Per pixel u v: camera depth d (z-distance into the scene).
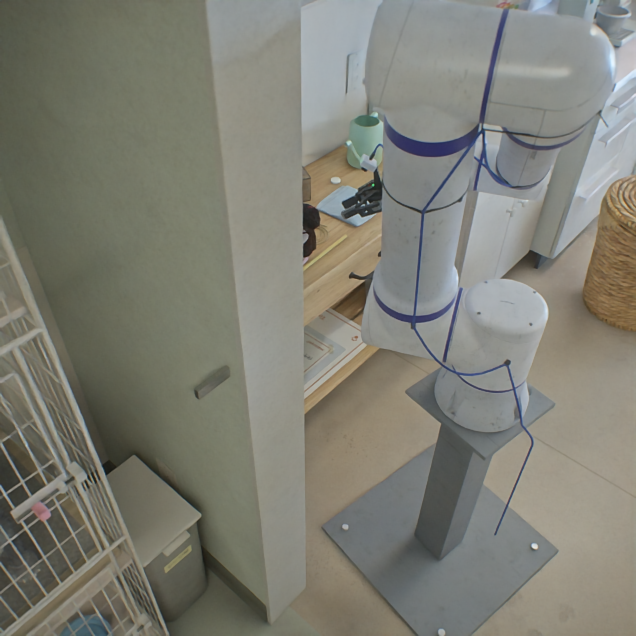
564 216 2.584
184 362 1.172
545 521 1.951
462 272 2.264
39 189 1.193
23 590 1.148
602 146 2.476
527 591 1.798
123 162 0.925
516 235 2.527
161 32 0.710
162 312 1.118
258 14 0.685
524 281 2.750
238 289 0.892
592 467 2.090
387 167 0.943
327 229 1.793
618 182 2.405
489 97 0.762
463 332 1.239
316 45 1.814
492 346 1.220
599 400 2.289
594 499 2.006
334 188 1.942
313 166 2.031
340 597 1.781
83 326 1.455
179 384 1.248
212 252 0.893
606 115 2.321
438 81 0.767
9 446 1.371
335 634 1.711
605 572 1.840
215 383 1.045
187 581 1.660
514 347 1.212
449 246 1.060
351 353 2.133
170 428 1.429
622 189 2.368
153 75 0.763
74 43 0.842
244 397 1.059
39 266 1.435
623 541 1.908
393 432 2.180
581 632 1.721
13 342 0.762
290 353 1.091
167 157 0.839
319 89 1.915
